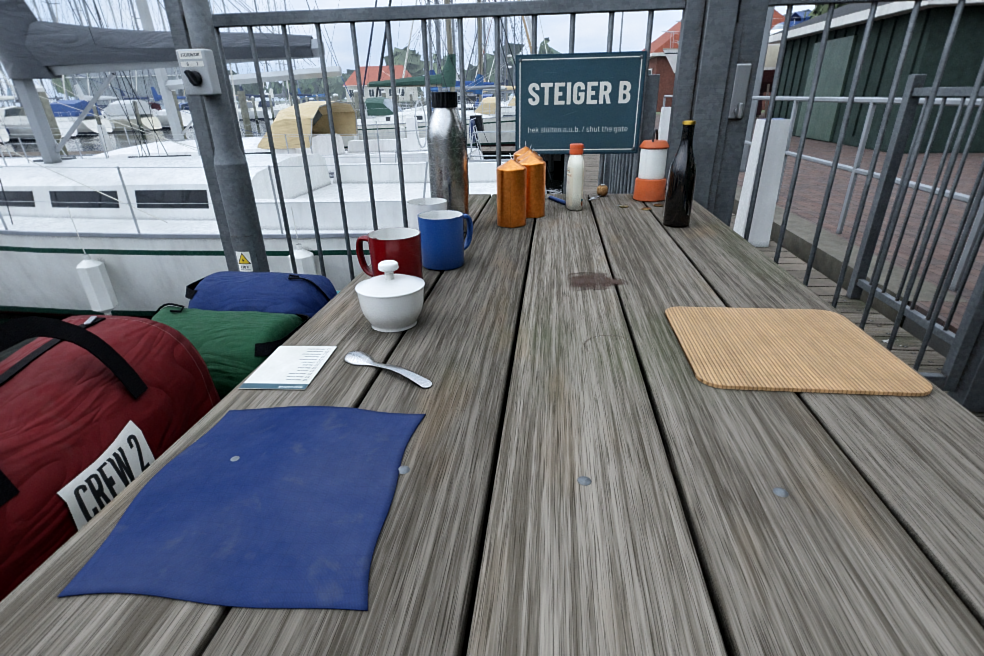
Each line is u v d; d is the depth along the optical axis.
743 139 1.566
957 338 1.770
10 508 0.554
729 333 0.659
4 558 0.543
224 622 0.313
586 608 0.316
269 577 0.340
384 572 0.343
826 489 0.406
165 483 0.426
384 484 0.420
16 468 0.580
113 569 0.348
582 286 0.841
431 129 1.096
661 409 0.513
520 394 0.544
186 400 0.843
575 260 0.976
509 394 0.546
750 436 0.470
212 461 0.450
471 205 1.487
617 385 0.557
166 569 0.348
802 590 0.324
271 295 1.250
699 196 1.617
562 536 0.368
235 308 1.255
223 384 1.003
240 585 0.335
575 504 0.397
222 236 1.882
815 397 0.527
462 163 1.127
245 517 0.389
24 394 0.662
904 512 0.382
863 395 0.529
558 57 1.532
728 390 0.542
